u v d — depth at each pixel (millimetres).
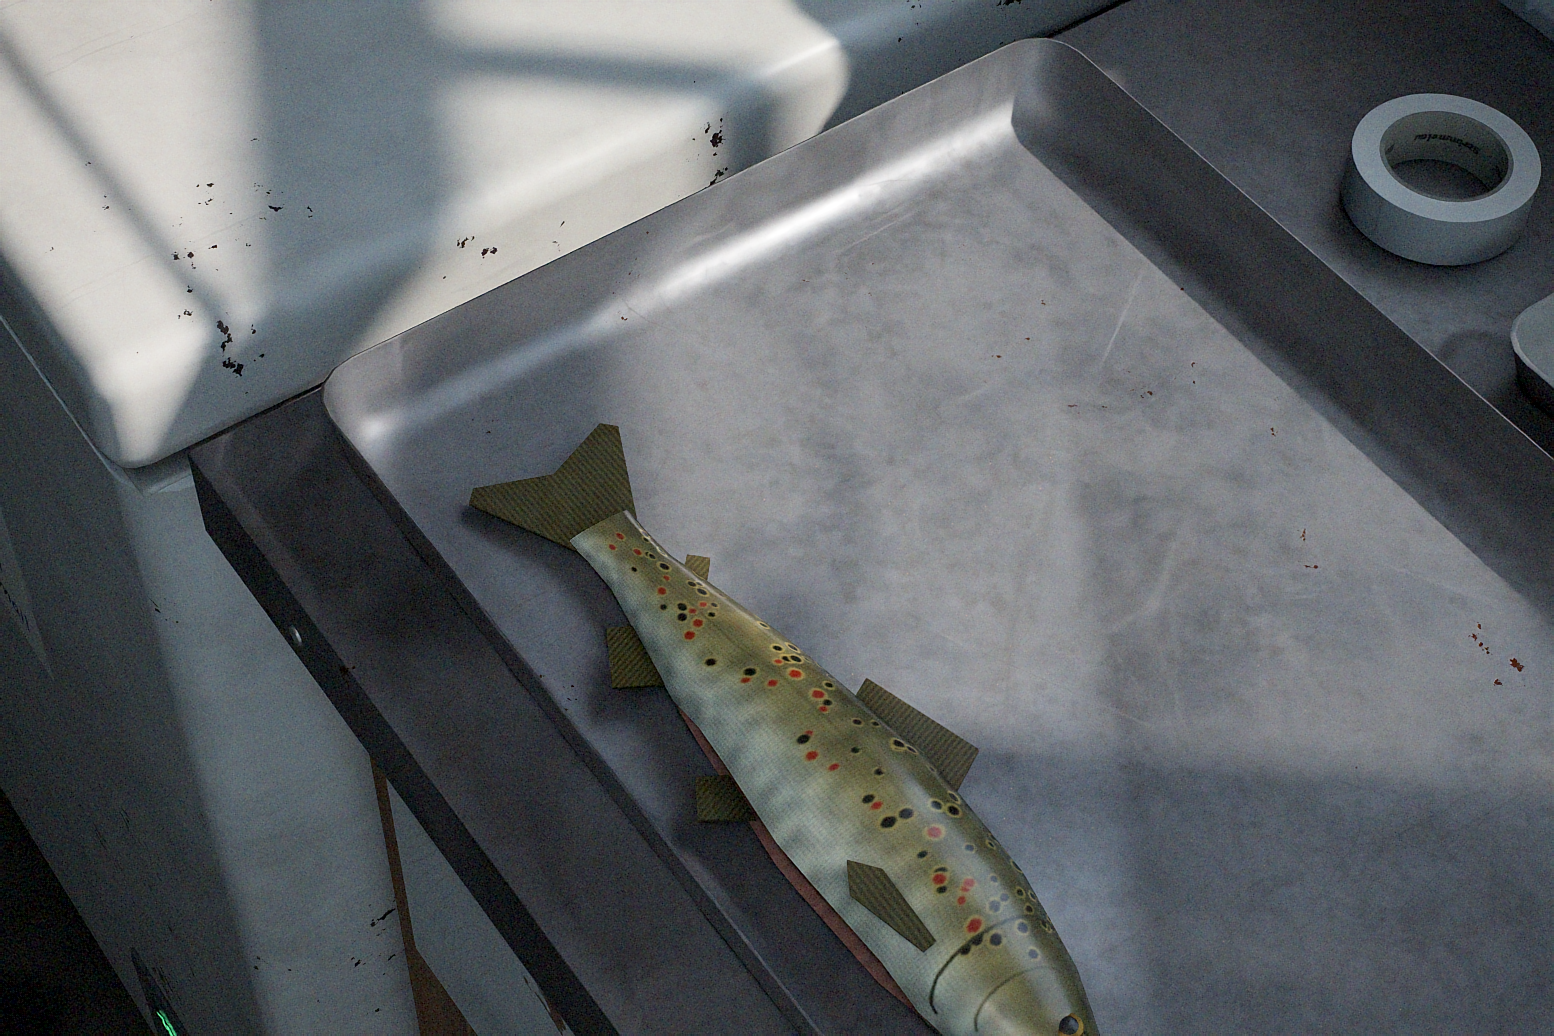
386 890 1121
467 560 739
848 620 727
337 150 891
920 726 691
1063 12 996
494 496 746
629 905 673
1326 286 781
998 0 967
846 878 650
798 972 658
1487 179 840
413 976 994
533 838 685
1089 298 806
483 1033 844
